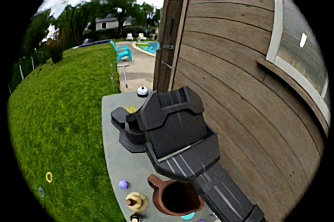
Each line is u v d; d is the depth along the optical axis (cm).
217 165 10.9
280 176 20.2
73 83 201.9
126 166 36.3
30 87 141.9
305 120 12.9
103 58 383.6
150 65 348.6
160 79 119.9
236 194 7.4
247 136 42.9
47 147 66.0
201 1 43.5
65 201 31.5
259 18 20.9
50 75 232.8
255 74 34.5
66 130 103.3
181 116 14.2
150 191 30.0
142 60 390.0
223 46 45.6
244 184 41.7
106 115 55.7
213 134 14.8
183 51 76.7
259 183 31.7
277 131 27.2
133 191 28.6
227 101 52.5
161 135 12.5
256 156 37.1
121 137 45.7
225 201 6.9
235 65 43.2
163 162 10.5
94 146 103.3
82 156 87.0
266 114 32.5
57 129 96.6
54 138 81.9
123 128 49.8
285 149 21.7
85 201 46.2
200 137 14.9
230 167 53.8
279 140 25.6
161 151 12.1
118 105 64.2
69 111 132.5
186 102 14.7
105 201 57.8
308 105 10.7
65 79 218.3
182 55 79.1
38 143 59.4
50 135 84.0
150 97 12.3
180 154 11.4
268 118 31.6
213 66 55.9
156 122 12.1
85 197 50.1
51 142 77.3
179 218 21.8
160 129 12.6
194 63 69.6
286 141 22.0
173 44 96.3
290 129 20.5
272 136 29.5
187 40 69.2
